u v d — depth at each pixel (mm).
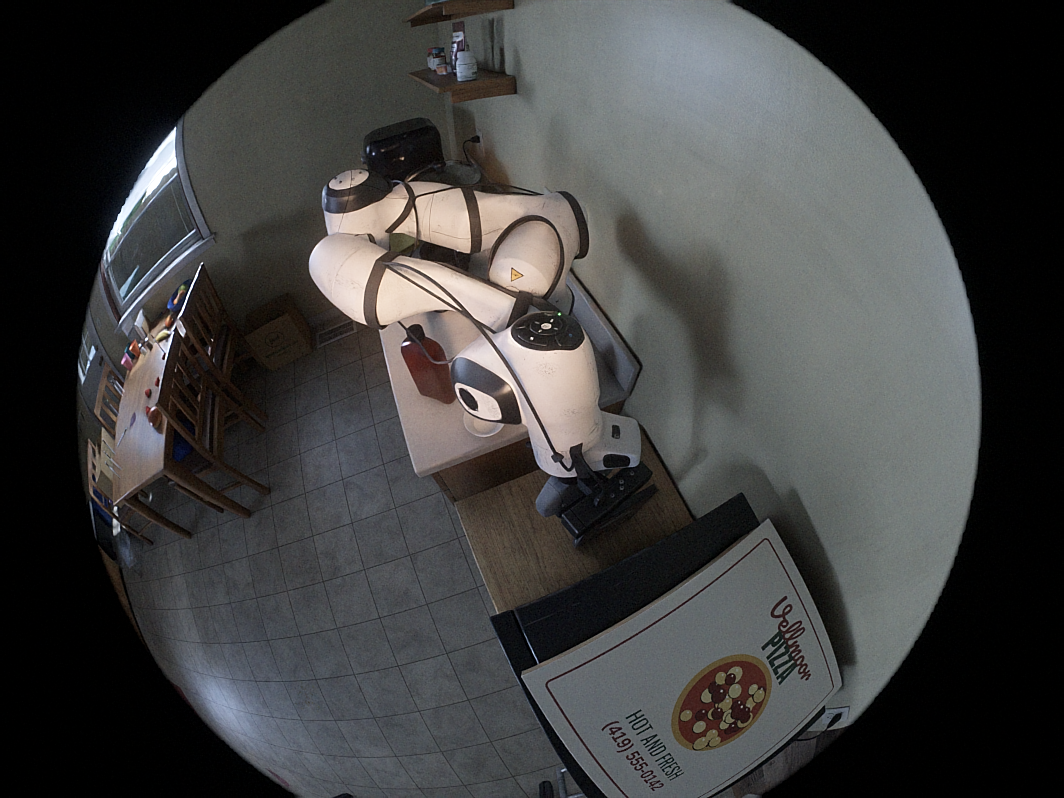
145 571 1222
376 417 1848
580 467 420
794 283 337
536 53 554
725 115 297
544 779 967
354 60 953
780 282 358
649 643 348
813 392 363
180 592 1246
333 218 495
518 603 670
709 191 399
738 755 238
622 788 241
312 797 569
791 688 283
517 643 393
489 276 539
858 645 280
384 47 958
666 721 293
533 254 498
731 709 288
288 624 1297
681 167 422
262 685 1083
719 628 348
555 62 523
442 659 1282
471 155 1338
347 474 1693
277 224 1515
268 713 986
